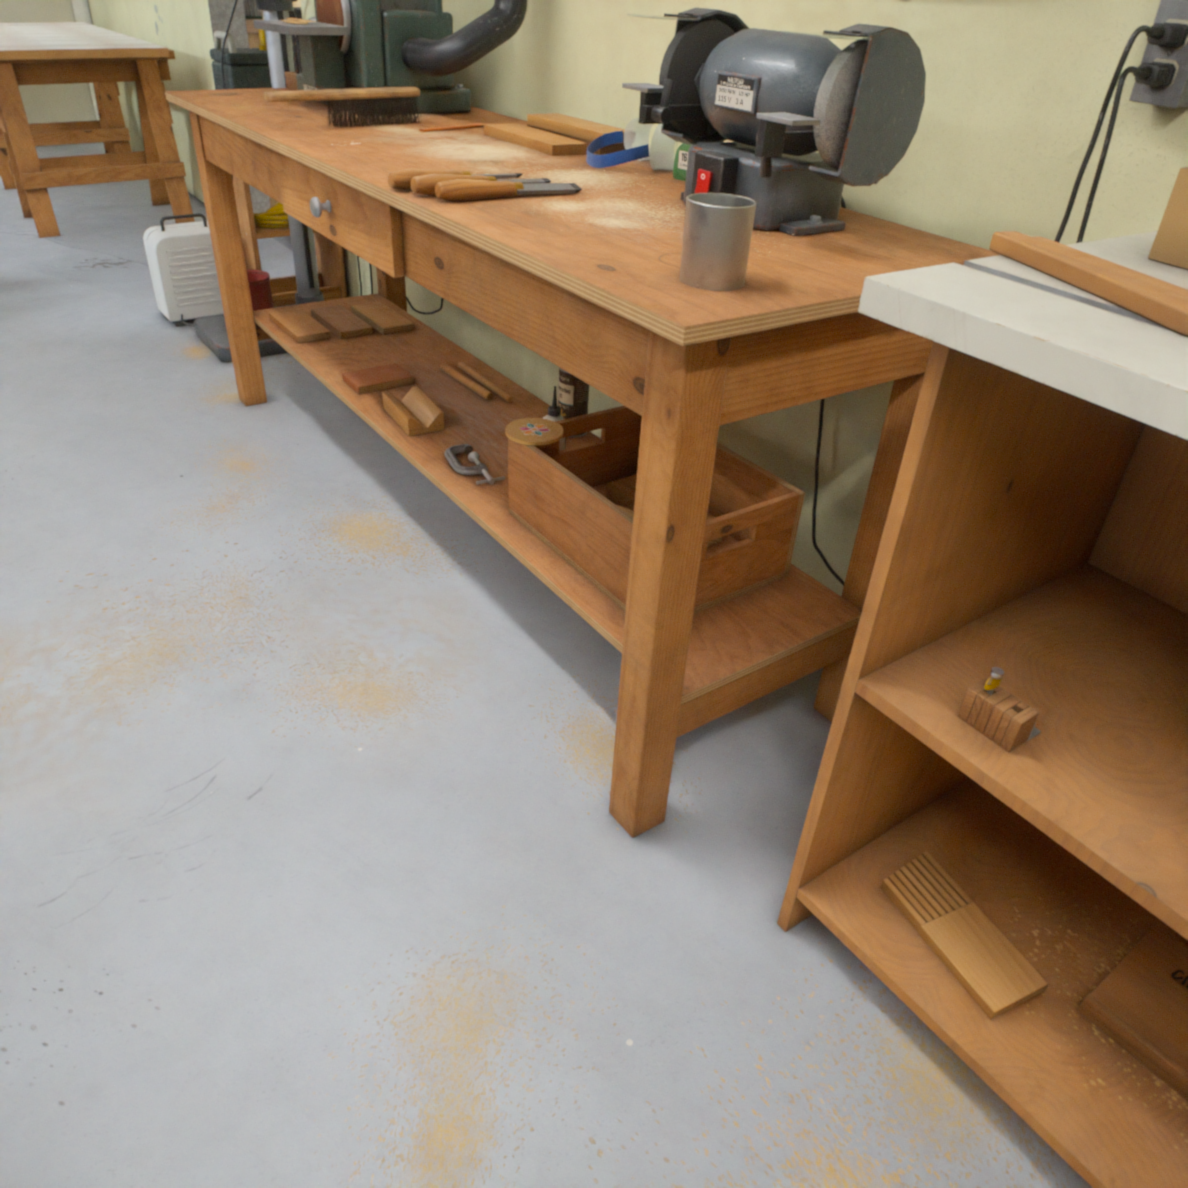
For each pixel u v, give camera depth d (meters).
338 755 1.472
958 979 1.081
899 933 1.136
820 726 1.593
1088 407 0.981
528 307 1.166
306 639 1.716
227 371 2.782
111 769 1.418
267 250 3.944
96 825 1.325
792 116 1.050
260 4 2.523
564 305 1.097
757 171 1.176
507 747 1.509
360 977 1.152
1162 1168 0.911
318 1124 1.000
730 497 1.570
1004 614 1.098
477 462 1.783
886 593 0.919
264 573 1.889
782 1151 1.004
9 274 3.506
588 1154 0.991
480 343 2.606
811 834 1.128
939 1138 1.023
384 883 1.273
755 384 1.026
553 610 1.837
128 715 1.520
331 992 1.133
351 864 1.297
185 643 1.686
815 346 1.053
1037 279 0.774
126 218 4.315
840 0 1.337
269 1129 0.992
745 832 1.386
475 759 1.483
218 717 1.529
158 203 4.559
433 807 1.393
